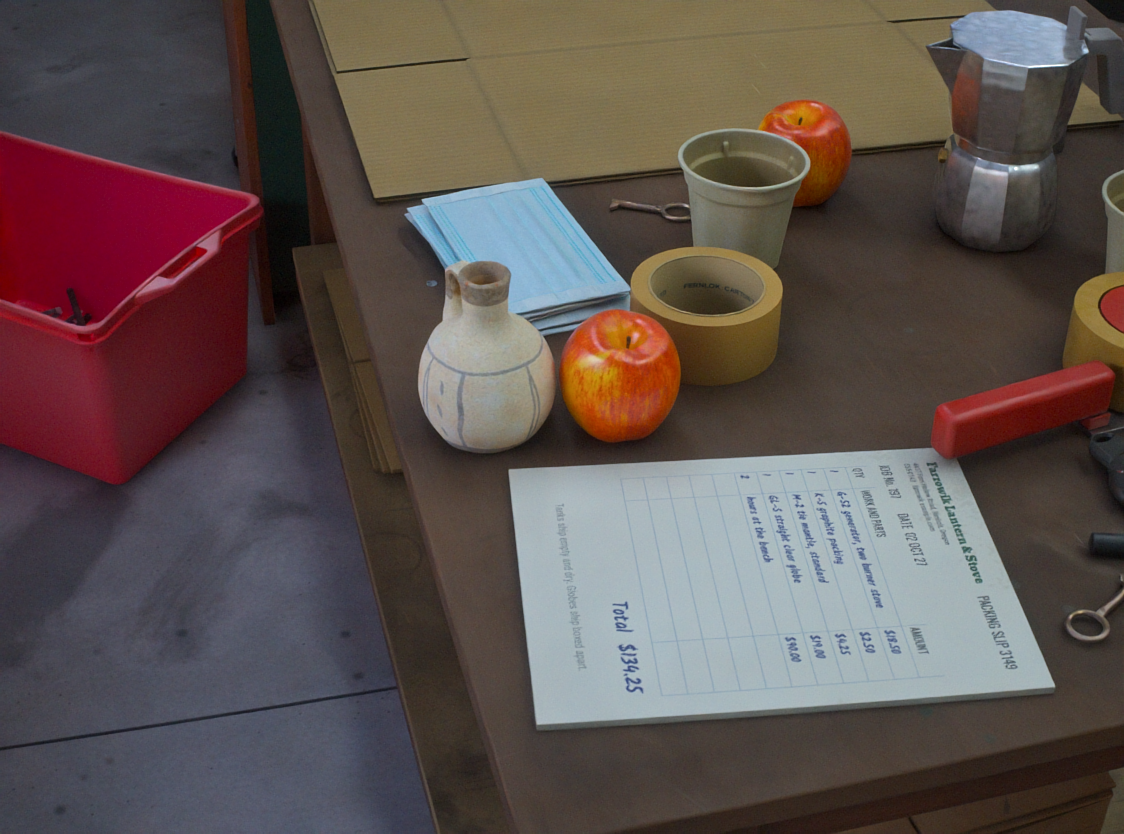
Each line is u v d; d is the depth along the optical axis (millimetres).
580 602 967
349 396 2231
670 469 1066
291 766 2029
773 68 1539
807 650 937
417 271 1261
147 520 2395
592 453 1087
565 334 1196
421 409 1122
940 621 957
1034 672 924
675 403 1131
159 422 2491
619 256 1282
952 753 882
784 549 1006
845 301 1236
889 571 991
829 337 1198
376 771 2026
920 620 957
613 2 1657
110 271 2727
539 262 1229
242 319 2614
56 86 3537
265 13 2492
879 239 1309
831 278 1261
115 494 2440
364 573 2313
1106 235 1322
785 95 1494
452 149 1402
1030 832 1296
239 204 2551
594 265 1230
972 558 1001
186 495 2442
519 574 992
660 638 944
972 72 1215
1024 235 1279
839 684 916
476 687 918
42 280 2809
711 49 1570
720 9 1647
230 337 2600
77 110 3443
